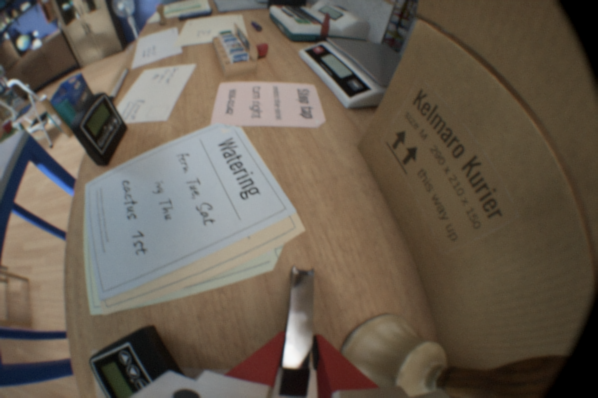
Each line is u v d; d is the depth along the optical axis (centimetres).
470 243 9.2
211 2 60.6
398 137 15.0
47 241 96.0
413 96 12.1
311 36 34.7
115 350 9.5
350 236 16.8
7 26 95.7
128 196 18.3
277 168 20.2
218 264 15.5
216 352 12.2
